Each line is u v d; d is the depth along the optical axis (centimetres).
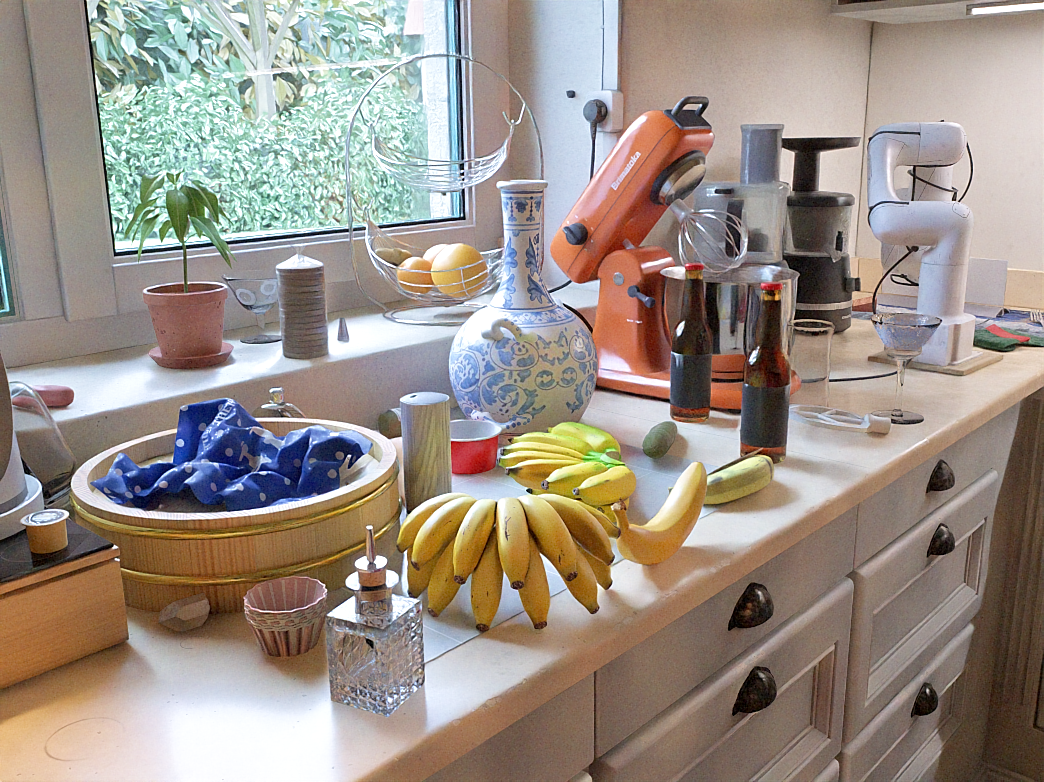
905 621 156.2
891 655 153.0
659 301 170.8
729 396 155.1
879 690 147.9
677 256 206.1
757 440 131.7
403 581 99.4
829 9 236.1
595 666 88.7
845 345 202.9
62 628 83.3
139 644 88.2
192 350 137.8
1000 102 236.8
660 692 102.0
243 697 79.7
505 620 91.2
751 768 123.2
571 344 136.7
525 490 123.9
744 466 119.0
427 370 155.2
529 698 82.2
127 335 151.9
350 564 98.7
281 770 70.5
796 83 230.4
